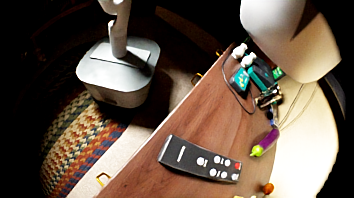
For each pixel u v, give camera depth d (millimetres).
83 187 308
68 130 436
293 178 115
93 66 414
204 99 223
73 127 464
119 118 632
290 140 248
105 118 594
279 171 202
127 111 655
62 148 356
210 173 132
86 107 564
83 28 847
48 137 312
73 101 530
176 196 118
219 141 189
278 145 301
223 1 2227
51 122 372
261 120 279
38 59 336
